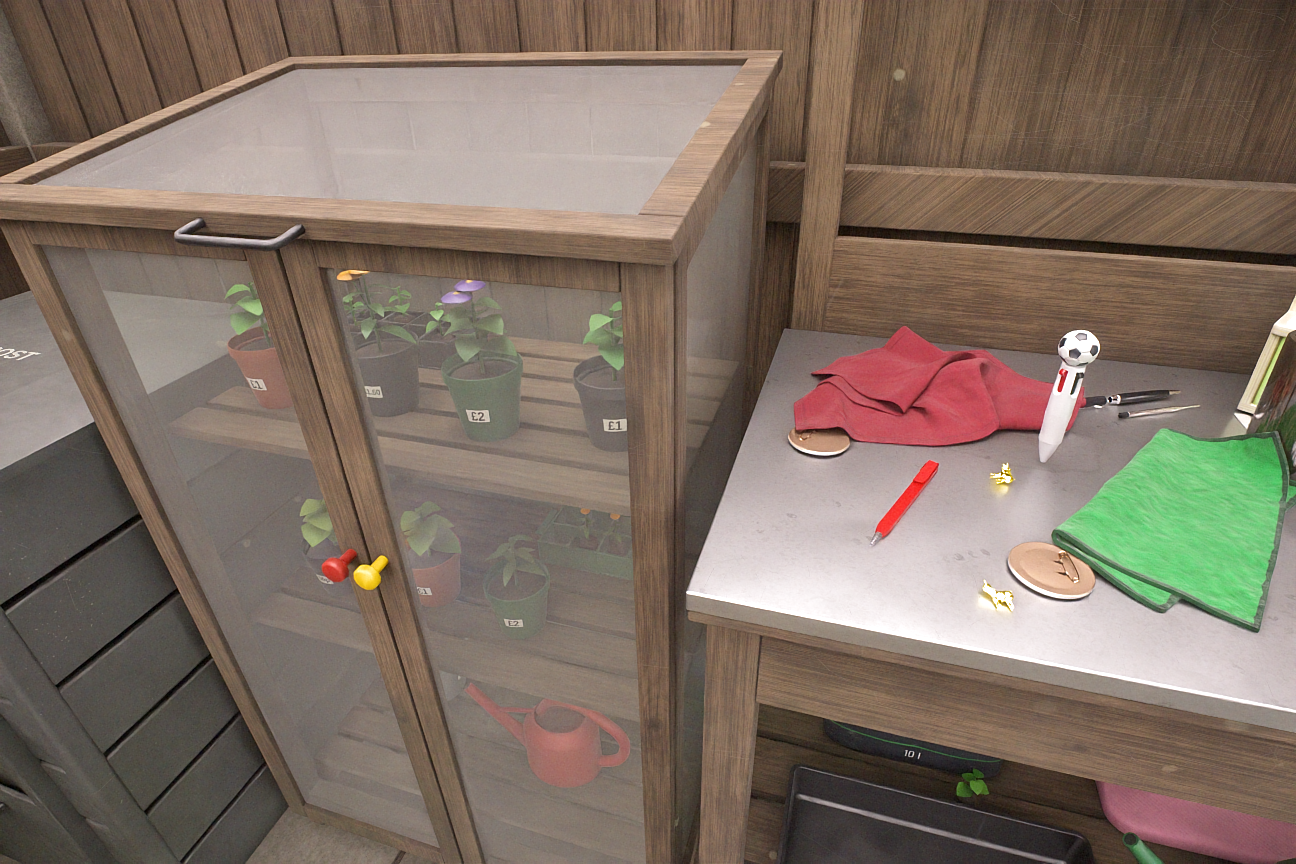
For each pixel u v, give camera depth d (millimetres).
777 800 955
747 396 991
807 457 637
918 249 810
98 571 850
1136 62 748
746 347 953
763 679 555
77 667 840
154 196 579
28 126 1212
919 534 539
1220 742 457
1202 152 770
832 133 775
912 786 956
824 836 895
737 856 698
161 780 975
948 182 822
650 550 614
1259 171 765
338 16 987
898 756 977
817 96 761
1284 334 645
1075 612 465
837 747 1011
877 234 922
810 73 851
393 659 827
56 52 1154
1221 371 778
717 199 594
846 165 872
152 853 972
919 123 841
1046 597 478
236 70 1073
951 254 802
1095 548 504
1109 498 548
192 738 1017
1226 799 479
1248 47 713
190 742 1015
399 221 498
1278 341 656
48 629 801
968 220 836
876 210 862
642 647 682
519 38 929
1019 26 765
